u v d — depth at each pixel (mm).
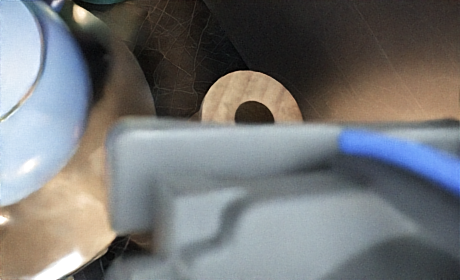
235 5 274
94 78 209
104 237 188
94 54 213
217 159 80
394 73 199
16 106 124
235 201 62
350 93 230
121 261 75
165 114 266
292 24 239
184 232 61
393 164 71
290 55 254
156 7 288
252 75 226
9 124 126
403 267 63
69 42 149
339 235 66
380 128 91
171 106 269
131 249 234
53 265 178
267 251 61
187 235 61
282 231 61
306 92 260
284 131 85
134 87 215
